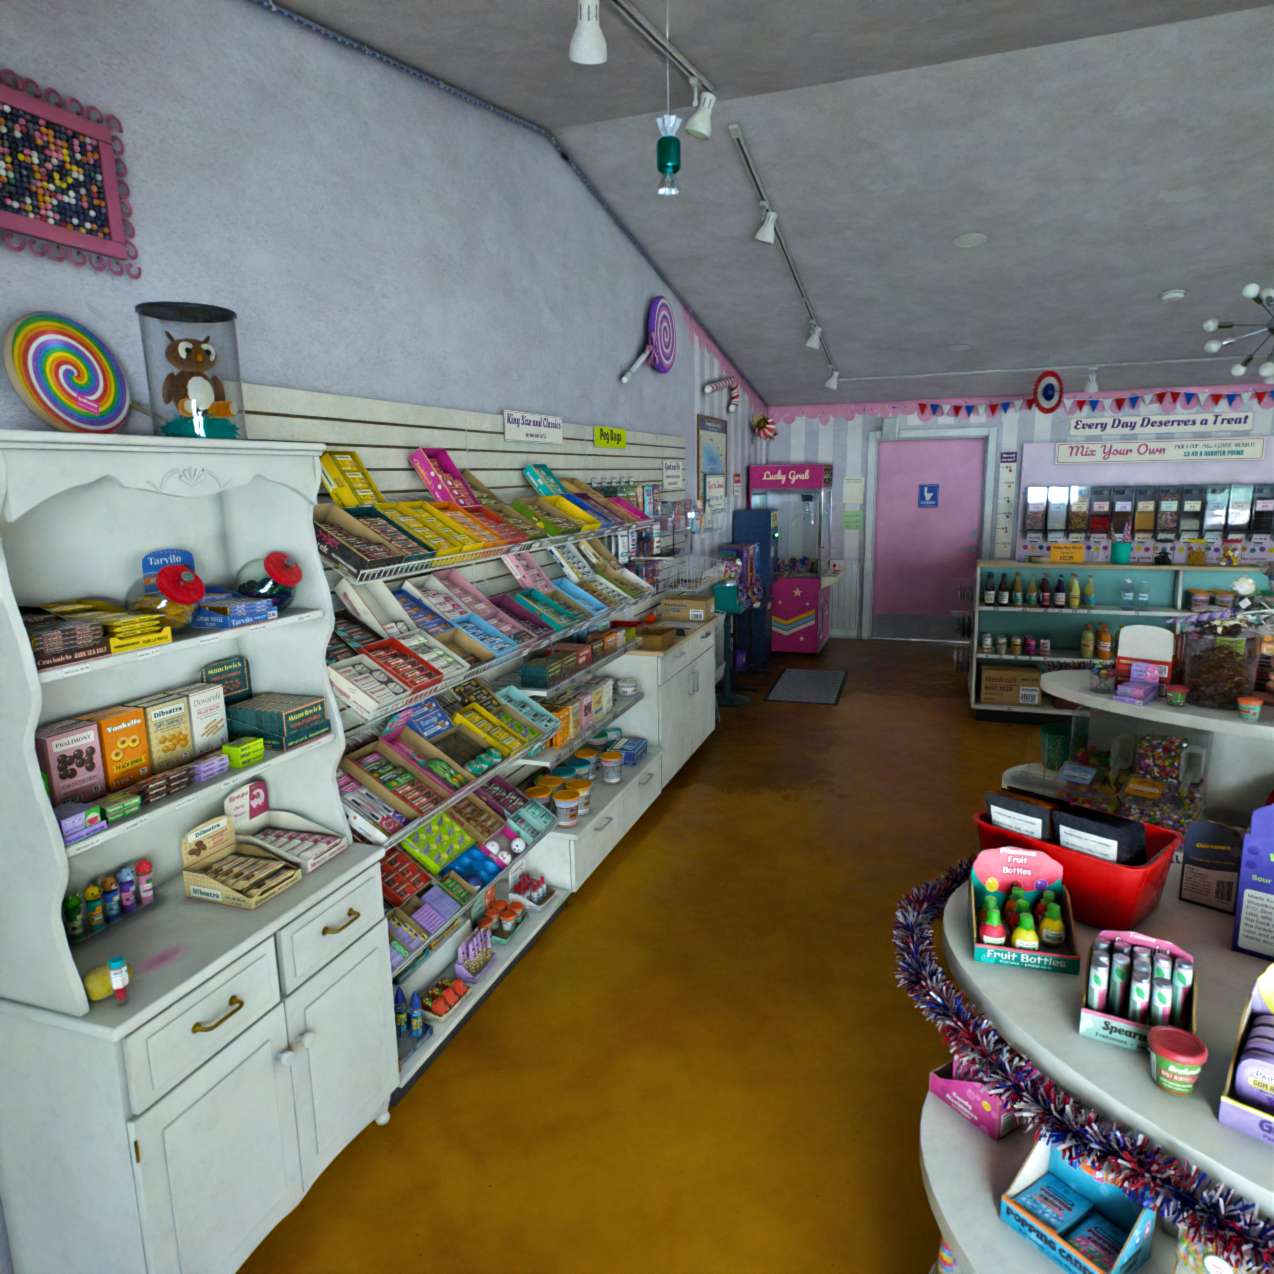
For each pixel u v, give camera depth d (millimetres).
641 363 5322
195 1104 1747
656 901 3683
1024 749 5584
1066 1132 1057
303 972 2038
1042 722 6088
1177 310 5962
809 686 7284
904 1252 2023
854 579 9216
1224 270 5264
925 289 5707
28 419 1779
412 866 2827
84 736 1785
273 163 2382
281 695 2270
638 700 4577
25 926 1610
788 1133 2386
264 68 2338
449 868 2947
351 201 2694
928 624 9123
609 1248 2045
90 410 1830
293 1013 2013
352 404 2712
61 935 1598
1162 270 5288
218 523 2241
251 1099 1893
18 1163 1760
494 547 2855
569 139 3999
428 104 3062
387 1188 2229
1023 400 8361
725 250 5183
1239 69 3356
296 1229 2115
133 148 1979
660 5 2560
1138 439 8103
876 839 4262
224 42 2209
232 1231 1861
